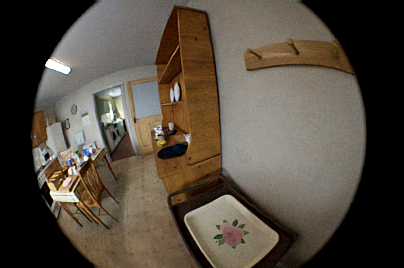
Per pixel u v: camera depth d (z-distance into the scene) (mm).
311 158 210
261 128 408
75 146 1555
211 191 591
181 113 1262
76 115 1448
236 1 184
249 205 441
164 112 1569
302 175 243
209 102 581
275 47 209
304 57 135
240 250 219
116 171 1911
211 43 502
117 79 1906
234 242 267
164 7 471
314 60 107
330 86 96
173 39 719
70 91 1093
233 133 586
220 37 421
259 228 297
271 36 203
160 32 984
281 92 279
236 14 251
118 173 1844
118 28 518
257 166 467
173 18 404
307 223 153
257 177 474
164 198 1305
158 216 1001
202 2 341
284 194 319
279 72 256
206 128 615
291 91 242
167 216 1013
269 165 398
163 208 1132
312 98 176
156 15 579
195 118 567
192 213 442
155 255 475
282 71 243
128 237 604
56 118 887
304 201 213
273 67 268
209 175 728
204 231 349
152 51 1542
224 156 723
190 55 455
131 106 2189
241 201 490
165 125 1629
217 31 414
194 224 392
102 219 691
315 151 194
